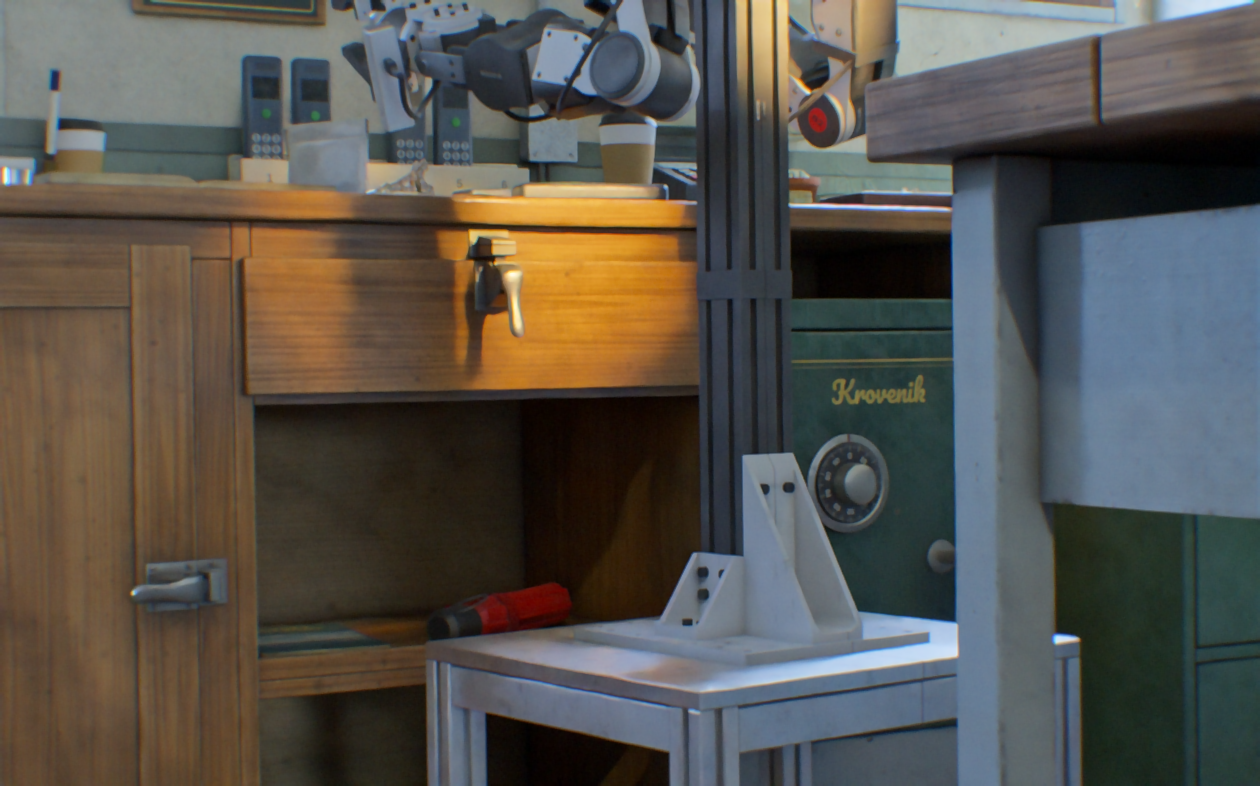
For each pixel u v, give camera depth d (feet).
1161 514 8.311
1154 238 3.496
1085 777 8.749
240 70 8.394
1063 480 3.713
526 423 8.908
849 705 5.706
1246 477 3.324
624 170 7.834
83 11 8.094
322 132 7.561
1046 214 3.773
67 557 6.496
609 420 8.243
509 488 8.925
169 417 6.624
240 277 6.782
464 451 8.823
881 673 5.769
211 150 8.328
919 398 8.090
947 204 8.275
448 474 8.790
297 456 8.473
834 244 8.681
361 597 8.612
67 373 6.489
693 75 5.816
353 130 7.482
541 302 7.239
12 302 6.388
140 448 6.581
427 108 8.780
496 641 6.405
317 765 8.531
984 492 3.763
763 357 6.244
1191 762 8.235
